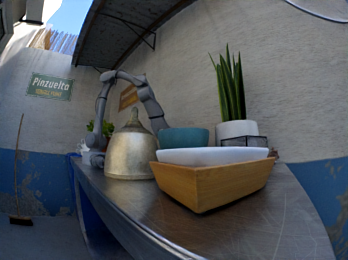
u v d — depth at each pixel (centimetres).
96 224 106.0
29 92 97.2
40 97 109.8
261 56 45.3
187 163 9.1
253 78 49.2
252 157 10.6
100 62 159.4
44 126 114.8
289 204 6.3
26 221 60.8
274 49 39.7
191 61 78.2
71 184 109.1
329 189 19.5
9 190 65.7
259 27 43.3
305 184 28.8
